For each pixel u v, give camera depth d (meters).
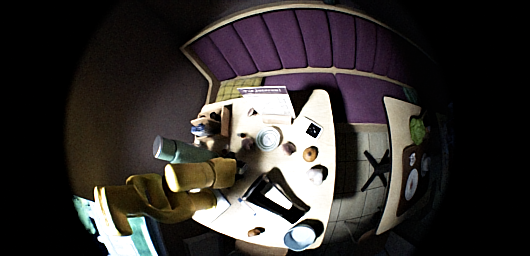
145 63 0.468
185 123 0.924
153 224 0.489
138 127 0.517
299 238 0.357
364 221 0.668
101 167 0.173
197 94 1.031
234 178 0.440
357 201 0.808
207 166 0.345
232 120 0.633
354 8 0.217
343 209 0.848
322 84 0.807
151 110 0.614
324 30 0.500
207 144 0.652
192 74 0.941
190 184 0.275
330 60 0.721
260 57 0.847
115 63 0.195
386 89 0.564
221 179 0.385
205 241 0.821
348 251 0.569
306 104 0.519
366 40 0.384
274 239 0.398
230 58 0.875
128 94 0.402
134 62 0.367
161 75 0.643
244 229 0.455
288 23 0.528
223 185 0.396
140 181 0.276
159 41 0.504
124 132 0.404
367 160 0.886
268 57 0.833
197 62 0.869
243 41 0.730
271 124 0.552
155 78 0.598
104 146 0.226
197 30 0.674
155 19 0.323
